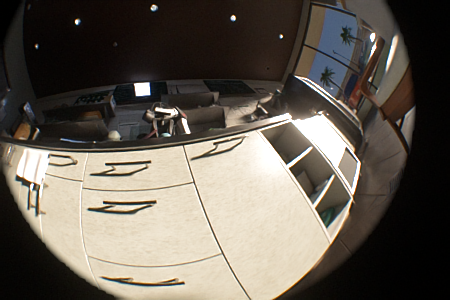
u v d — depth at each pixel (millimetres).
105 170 306
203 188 339
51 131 699
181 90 2128
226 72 2743
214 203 299
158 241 173
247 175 389
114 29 1447
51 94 1333
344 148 501
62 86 1442
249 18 2068
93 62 1590
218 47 2315
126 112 1462
